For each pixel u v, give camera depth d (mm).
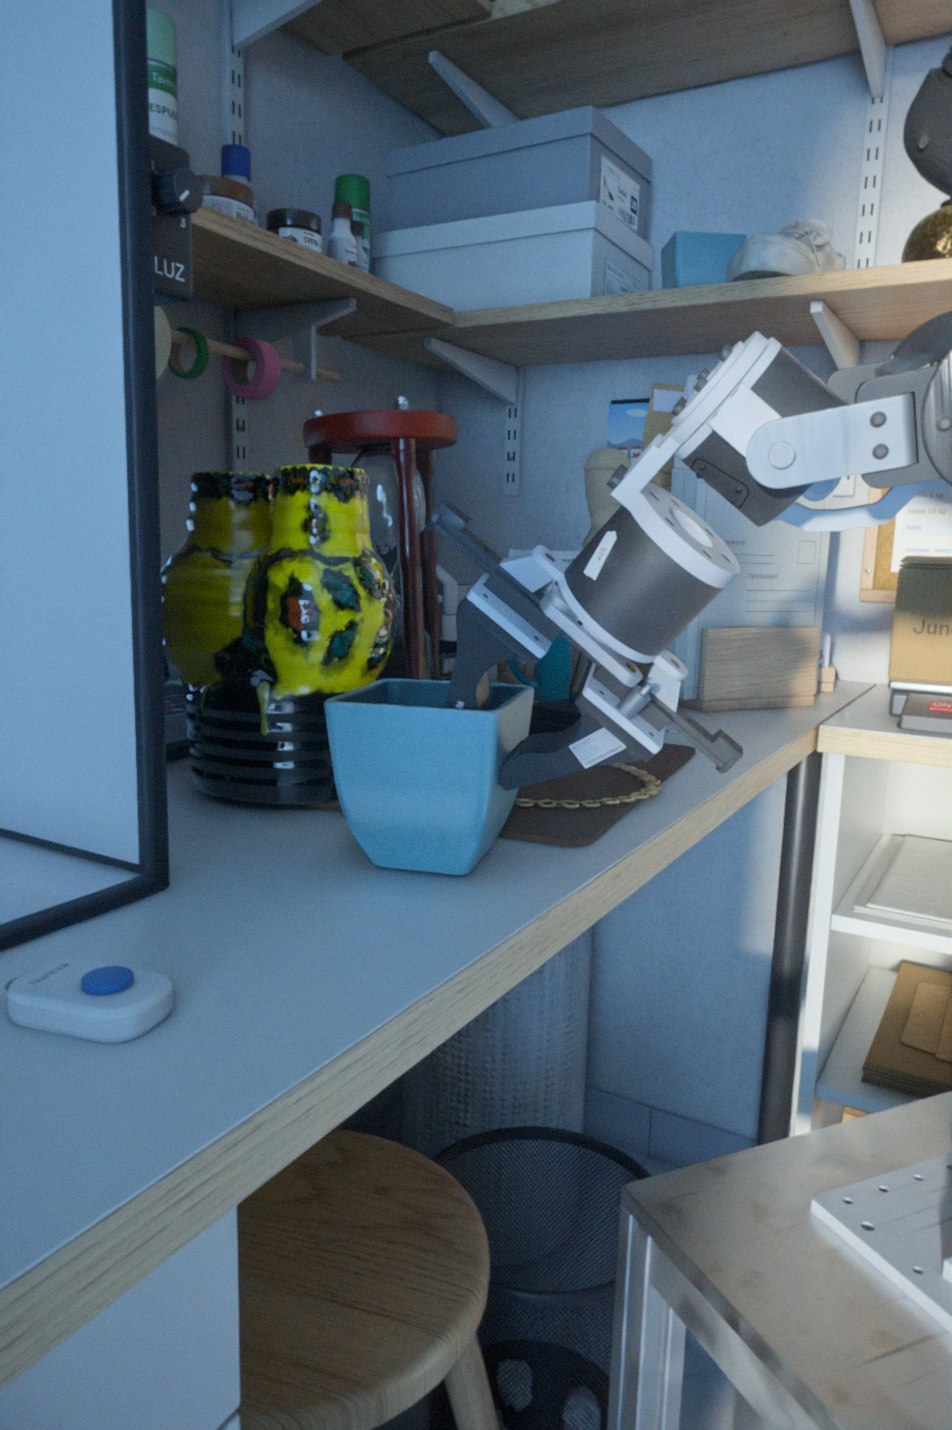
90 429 435
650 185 1363
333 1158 802
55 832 486
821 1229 698
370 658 591
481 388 1535
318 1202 750
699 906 1467
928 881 1082
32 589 470
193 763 627
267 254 932
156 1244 258
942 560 978
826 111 1241
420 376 1530
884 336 1208
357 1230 721
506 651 441
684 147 1333
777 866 1400
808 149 1257
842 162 1239
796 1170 764
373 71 1286
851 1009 1195
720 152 1311
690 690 1019
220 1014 345
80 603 454
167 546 1131
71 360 436
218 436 1181
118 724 452
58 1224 238
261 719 585
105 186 411
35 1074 304
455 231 1241
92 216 418
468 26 1168
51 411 447
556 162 1174
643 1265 717
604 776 699
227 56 1115
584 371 1446
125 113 402
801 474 352
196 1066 311
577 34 1179
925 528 1236
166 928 419
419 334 1272
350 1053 326
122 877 453
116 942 403
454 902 459
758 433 350
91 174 415
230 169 1050
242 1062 314
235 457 1191
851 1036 1128
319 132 1275
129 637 440
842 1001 1137
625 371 1415
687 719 450
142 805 452
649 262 1318
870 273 987
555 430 1482
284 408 1274
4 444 466
